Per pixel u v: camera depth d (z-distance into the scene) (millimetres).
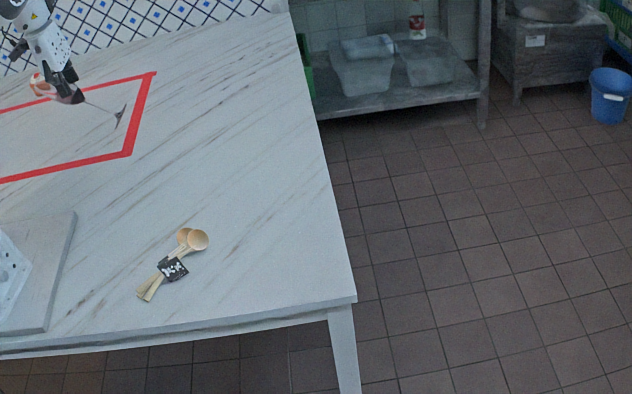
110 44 1859
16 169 1303
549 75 2422
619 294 1621
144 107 1444
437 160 2301
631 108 2435
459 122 2500
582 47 2334
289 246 965
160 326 860
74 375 1659
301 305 863
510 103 2579
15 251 956
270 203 1062
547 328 1579
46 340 859
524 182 2120
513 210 2006
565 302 1642
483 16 2082
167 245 1006
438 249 1910
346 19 2756
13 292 914
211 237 1008
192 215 1064
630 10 2423
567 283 1699
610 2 2597
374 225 2048
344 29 2791
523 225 1938
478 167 2230
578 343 1514
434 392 1481
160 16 1824
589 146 2244
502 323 1626
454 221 2007
